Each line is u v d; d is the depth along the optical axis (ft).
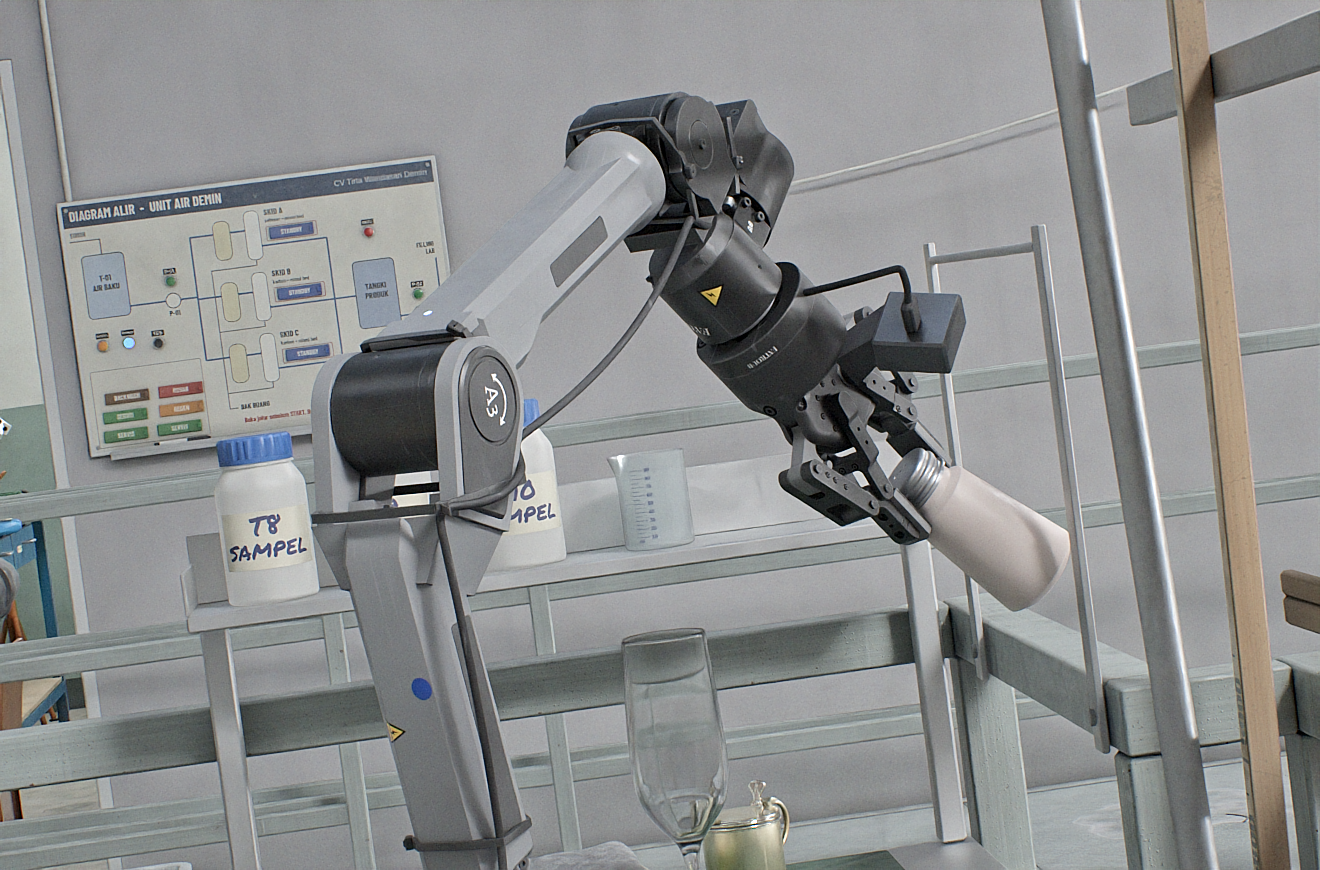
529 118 24.623
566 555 7.427
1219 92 5.517
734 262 5.643
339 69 24.496
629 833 24.865
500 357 4.849
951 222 24.909
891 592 24.967
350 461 4.873
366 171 24.465
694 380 24.790
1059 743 25.112
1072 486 5.859
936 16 24.847
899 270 5.551
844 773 24.984
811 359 5.714
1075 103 5.143
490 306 4.957
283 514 7.153
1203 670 5.871
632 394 24.756
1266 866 5.611
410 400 4.778
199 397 24.420
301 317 24.462
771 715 24.923
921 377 21.044
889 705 24.995
